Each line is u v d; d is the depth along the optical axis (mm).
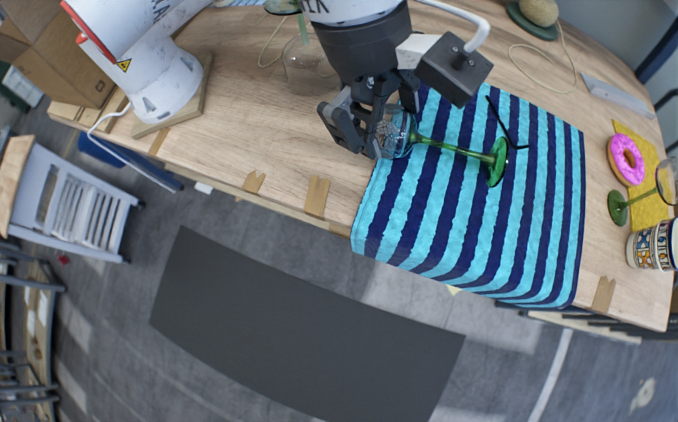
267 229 1276
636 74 383
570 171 328
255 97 394
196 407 1058
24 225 559
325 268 1215
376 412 1026
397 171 343
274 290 1199
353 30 156
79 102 403
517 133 348
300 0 144
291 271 1221
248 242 1266
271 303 1185
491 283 314
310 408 1047
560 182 325
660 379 749
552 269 295
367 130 256
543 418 914
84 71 326
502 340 1069
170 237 1300
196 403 1065
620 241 296
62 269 1303
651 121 350
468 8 437
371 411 1029
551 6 339
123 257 1227
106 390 1067
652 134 341
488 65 157
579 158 333
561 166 331
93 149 1136
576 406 894
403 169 343
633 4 230
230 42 441
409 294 1163
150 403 1057
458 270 318
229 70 417
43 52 201
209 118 392
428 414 1004
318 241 1248
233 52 431
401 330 1120
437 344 1092
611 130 347
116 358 1130
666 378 724
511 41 407
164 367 1119
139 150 396
